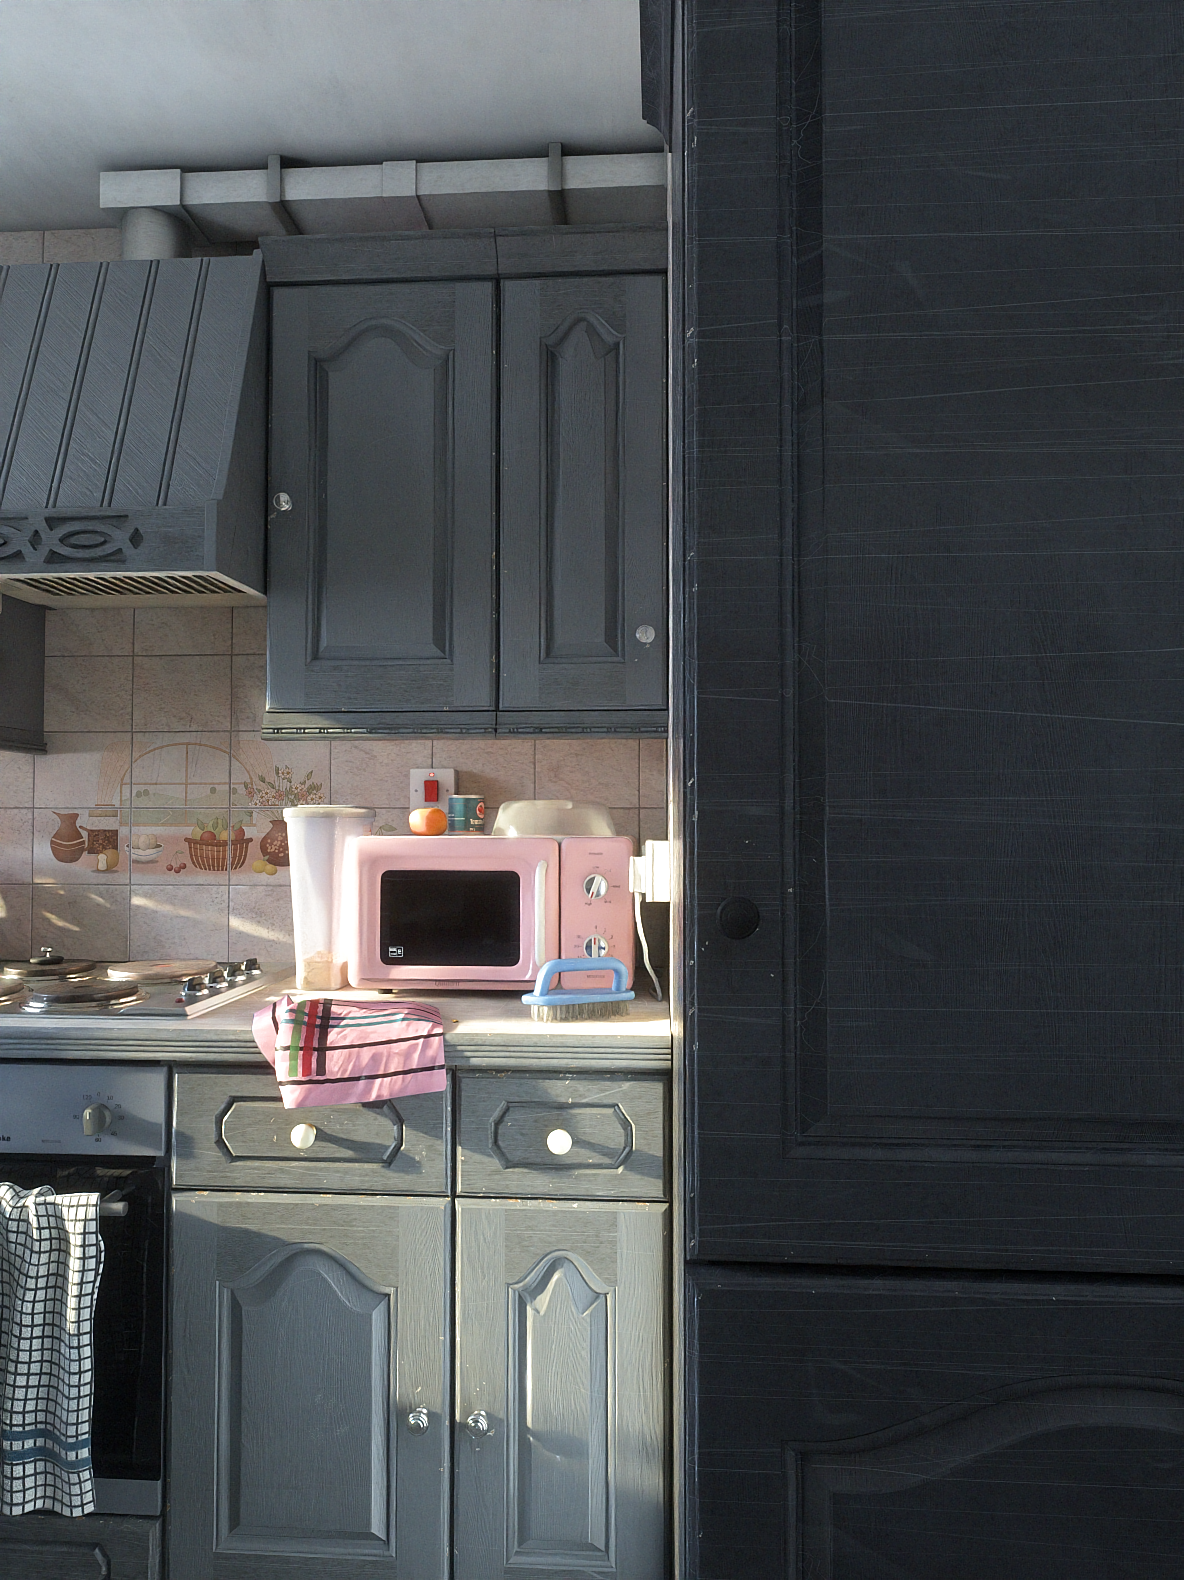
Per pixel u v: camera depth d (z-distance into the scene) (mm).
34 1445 1278
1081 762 719
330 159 1813
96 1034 1337
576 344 1627
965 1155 717
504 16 1492
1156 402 723
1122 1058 712
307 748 1963
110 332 1650
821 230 745
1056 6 736
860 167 743
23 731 1935
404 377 1644
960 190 737
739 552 739
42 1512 1345
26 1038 1344
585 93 1649
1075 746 720
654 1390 1290
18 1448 1266
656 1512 1285
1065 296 730
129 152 1795
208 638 1983
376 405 1646
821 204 745
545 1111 1310
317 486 1659
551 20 1499
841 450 737
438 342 1641
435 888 1581
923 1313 715
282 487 1651
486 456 1630
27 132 1743
